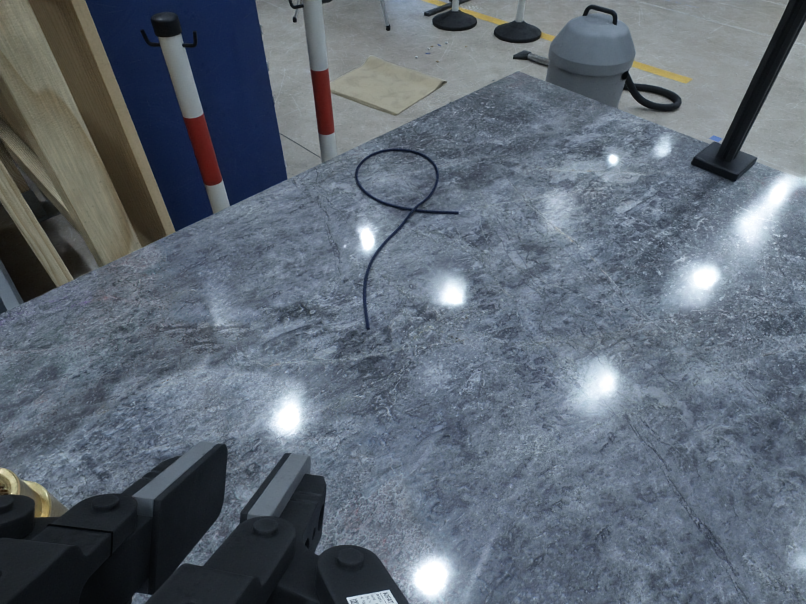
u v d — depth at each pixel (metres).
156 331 0.528
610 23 2.113
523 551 0.380
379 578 0.096
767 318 0.530
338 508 0.403
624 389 0.474
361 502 0.406
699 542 0.383
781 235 0.619
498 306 0.546
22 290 1.754
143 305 0.553
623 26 2.131
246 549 0.100
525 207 0.662
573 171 0.716
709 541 0.383
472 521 0.395
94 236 0.890
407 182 0.703
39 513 0.350
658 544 0.382
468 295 0.558
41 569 0.081
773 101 2.605
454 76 2.846
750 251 0.600
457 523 0.394
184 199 1.405
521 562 0.375
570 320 0.532
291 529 0.108
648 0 3.643
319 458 0.432
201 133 1.101
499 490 0.411
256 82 1.379
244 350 0.510
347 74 2.859
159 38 0.968
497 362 0.497
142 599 0.362
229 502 0.408
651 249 0.604
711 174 0.707
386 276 0.579
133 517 0.109
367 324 0.527
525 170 0.719
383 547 0.383
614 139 0.773
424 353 0.505
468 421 0.454
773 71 0.620
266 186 1.577
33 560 0.083
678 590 0.362
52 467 0.429
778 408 0.459
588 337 0.516
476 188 0.692
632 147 0.757
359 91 2.719
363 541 0.386
